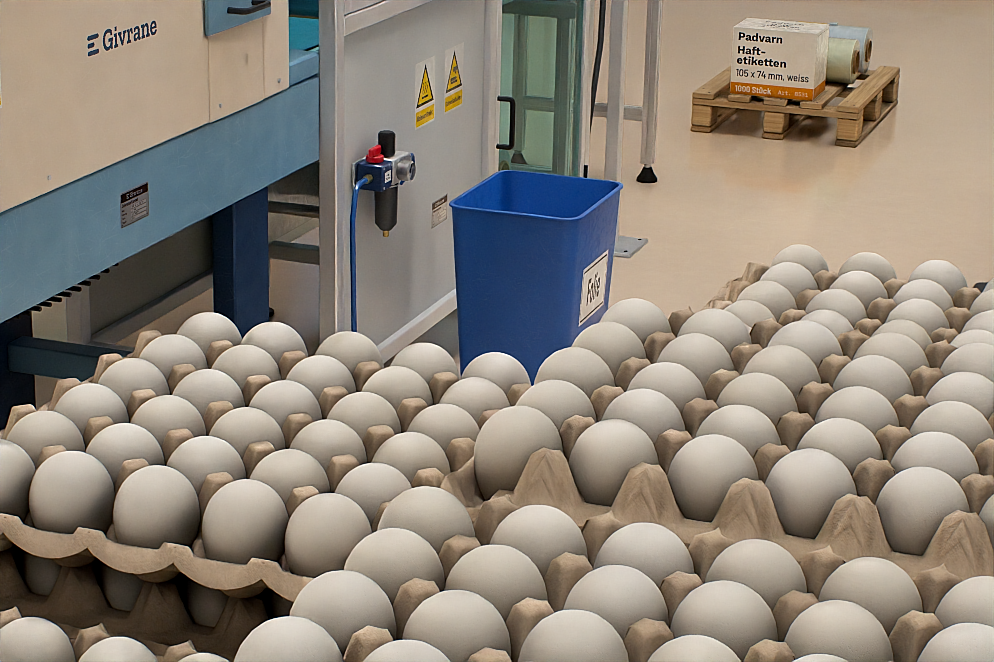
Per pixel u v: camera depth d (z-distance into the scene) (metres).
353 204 4.573
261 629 0.819
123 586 1.129
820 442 1.032
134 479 1.092
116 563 1.086
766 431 1.046
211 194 4.088
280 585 1.057
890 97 8.359
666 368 1.108
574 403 1.074
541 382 1.086
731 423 1.044
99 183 3.692
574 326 4.762
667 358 1.152
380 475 1.101
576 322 4.771
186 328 1.332
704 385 1.144
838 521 0.972
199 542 1.100
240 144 4.175
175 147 3.931
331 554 1.055
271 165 4.316
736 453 1.008
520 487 1.023
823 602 0.850
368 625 0.850
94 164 3.661
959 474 1.012
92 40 3.603
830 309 1.404
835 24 8.261
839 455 1.026
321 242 4.591
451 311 5.288
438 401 1.261
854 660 0.831
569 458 1.038
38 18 3.440
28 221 3.496
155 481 1.088
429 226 5.127
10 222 3.446
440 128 5.114
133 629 1.110
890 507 0.976
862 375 1.121
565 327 4.733
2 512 1.119
